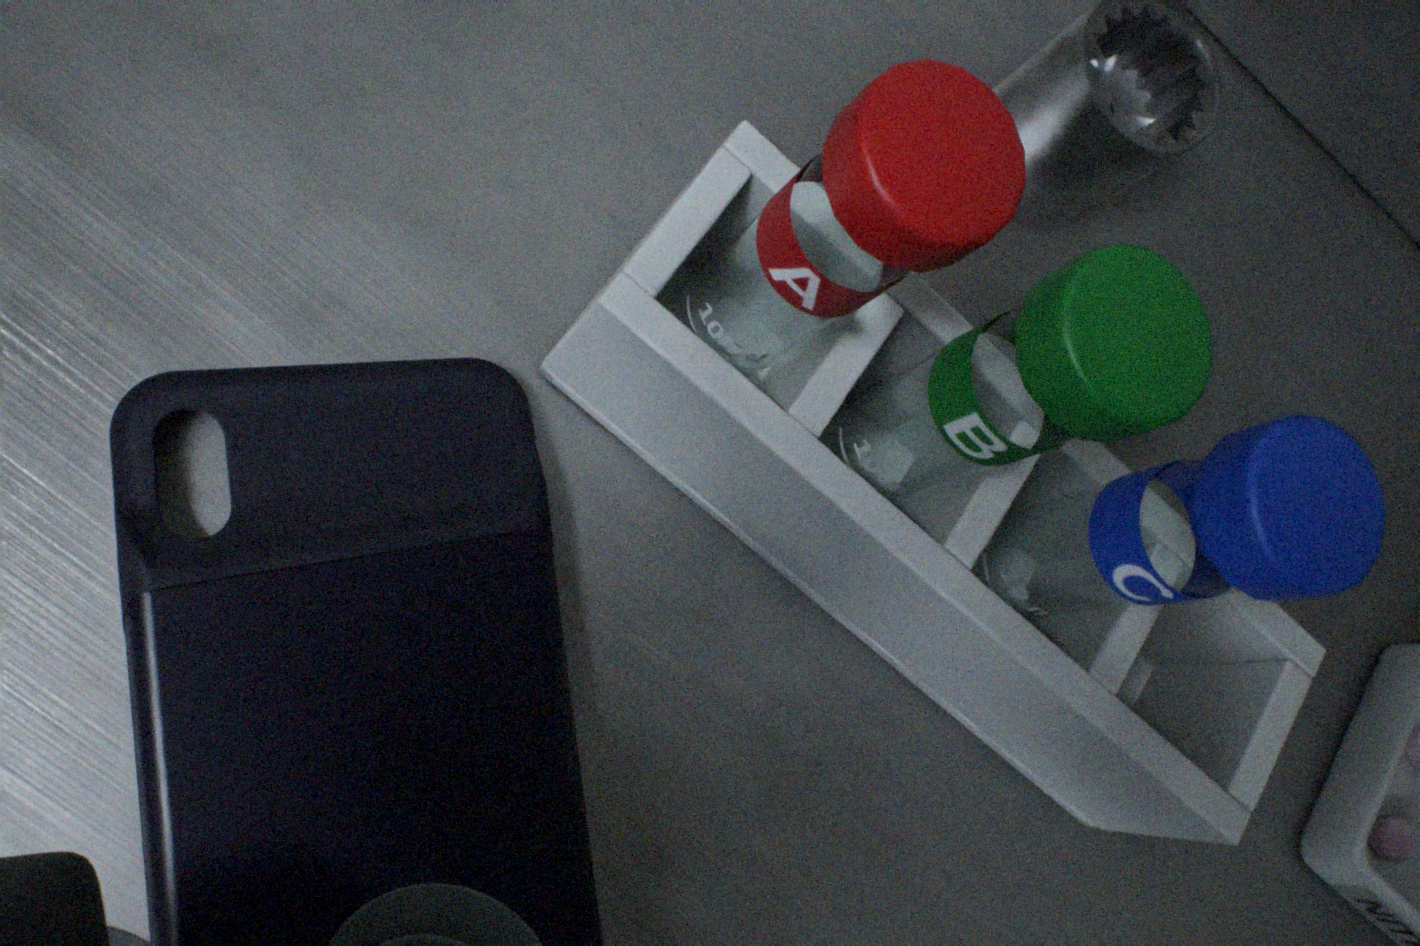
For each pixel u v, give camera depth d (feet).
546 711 0.804
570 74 0.945
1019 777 0.983
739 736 0.905
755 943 0.883
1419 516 1.189
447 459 0.823
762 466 0.799
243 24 0.861
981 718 0.933
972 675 0.876
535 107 0.930
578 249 0.923
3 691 0.742
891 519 0.792
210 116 0.842
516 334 0.895
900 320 0.837
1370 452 1.180
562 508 0.885
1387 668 1.114
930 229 0.585
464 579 0.799
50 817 0.740
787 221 0.669
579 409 0.902
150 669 0.725
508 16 0.934
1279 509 0.634
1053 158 0.985
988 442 0.704
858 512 0.784
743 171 0.795
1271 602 0.893
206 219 0.830
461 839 0.771
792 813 0.910
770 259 0.694
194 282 0.821
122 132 0.820
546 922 0.781
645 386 0.804
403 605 0.782
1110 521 0.739
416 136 0.893
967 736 0.973
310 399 0.798
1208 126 0.962
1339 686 1.118
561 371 0.865
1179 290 0.634
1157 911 1.009
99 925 0.339
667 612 0.901
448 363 0.838
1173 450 1.095
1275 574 0.634
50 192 0.798
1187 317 0.633
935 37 1.076
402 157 0.886
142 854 0.754
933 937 0.933
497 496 0.827
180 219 0.824
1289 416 0.653
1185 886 1.023
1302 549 0.635
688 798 0.883
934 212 0.587
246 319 0.829
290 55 0.869
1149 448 1.085
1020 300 1.062
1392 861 1.074
